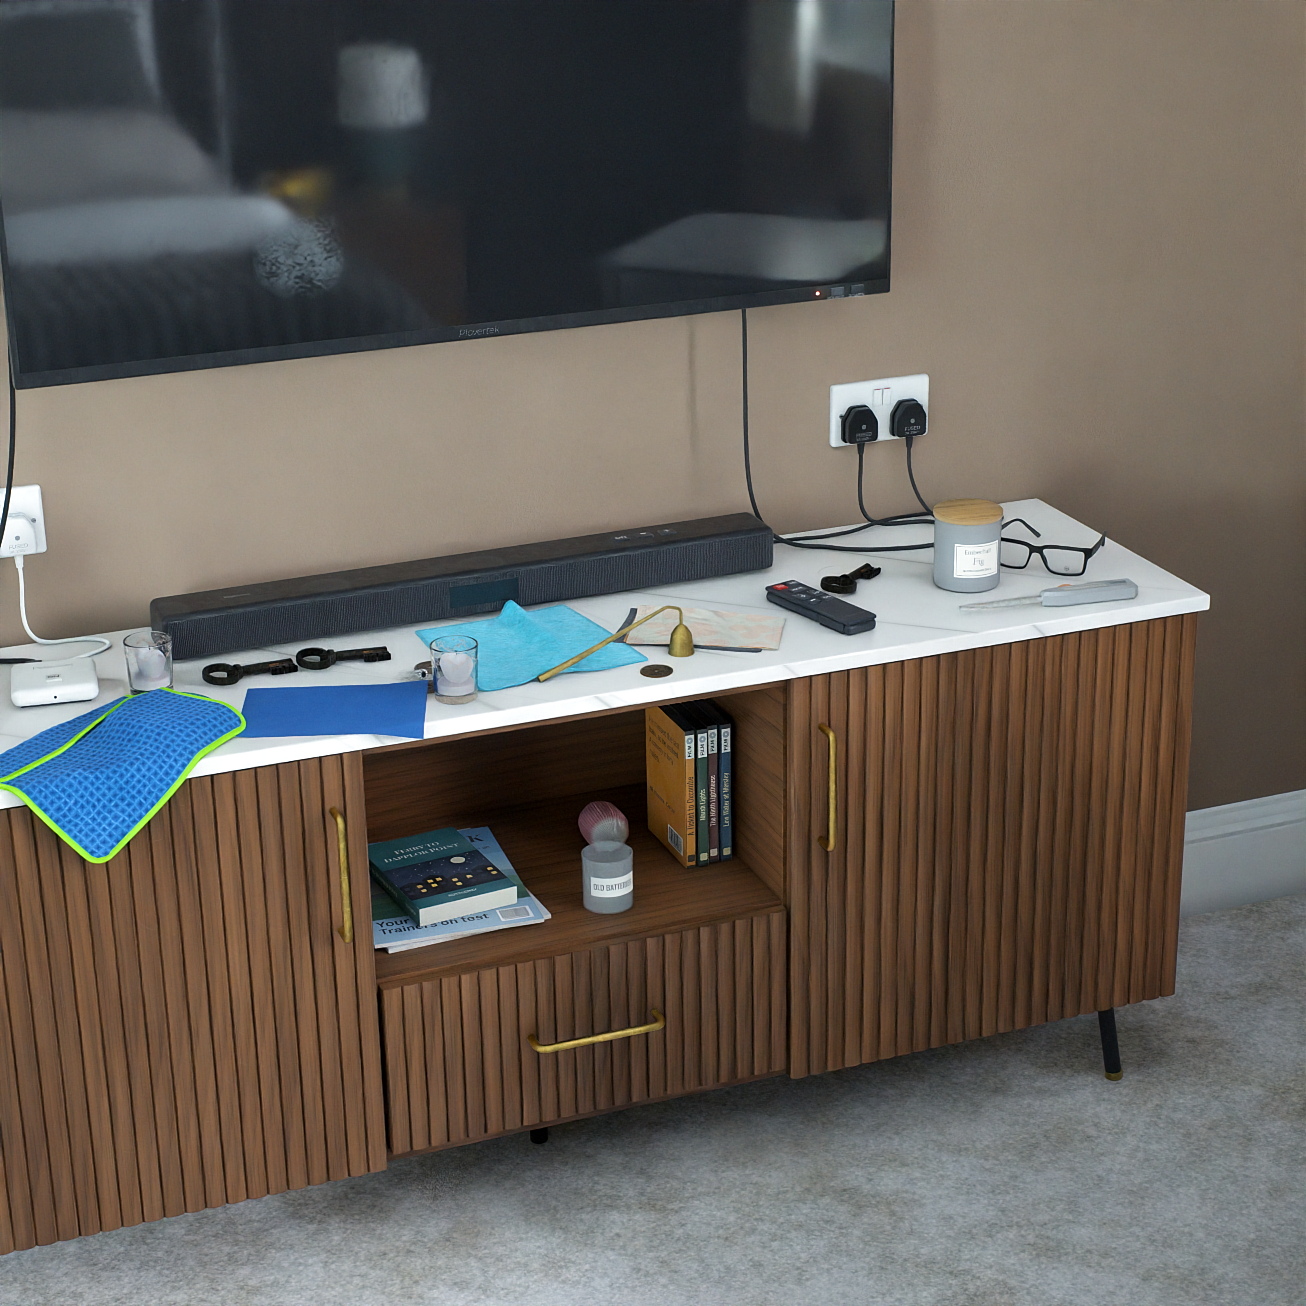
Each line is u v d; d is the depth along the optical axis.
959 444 3.621
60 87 2.900
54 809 2.792
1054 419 3.665
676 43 3.149
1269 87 3.616
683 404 3.444
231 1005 2.974
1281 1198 3.303
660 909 3.213
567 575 3.274
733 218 3.253
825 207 3.294
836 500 3.578
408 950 3.124
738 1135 3.464
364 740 2.916
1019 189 3.524
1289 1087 3.554
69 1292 3.158
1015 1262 3.183
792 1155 3.416
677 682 3.041
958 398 3.596
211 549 3.268
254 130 2.995
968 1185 3.343
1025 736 3.260
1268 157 3.653
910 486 3.614
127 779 2.819
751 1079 3.300
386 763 3.421
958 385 3.589
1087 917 3.390
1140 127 3.562
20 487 3.147
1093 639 3.247
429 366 3.295
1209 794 3.991
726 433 3.482
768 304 3.311
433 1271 3.186
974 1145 3.431
